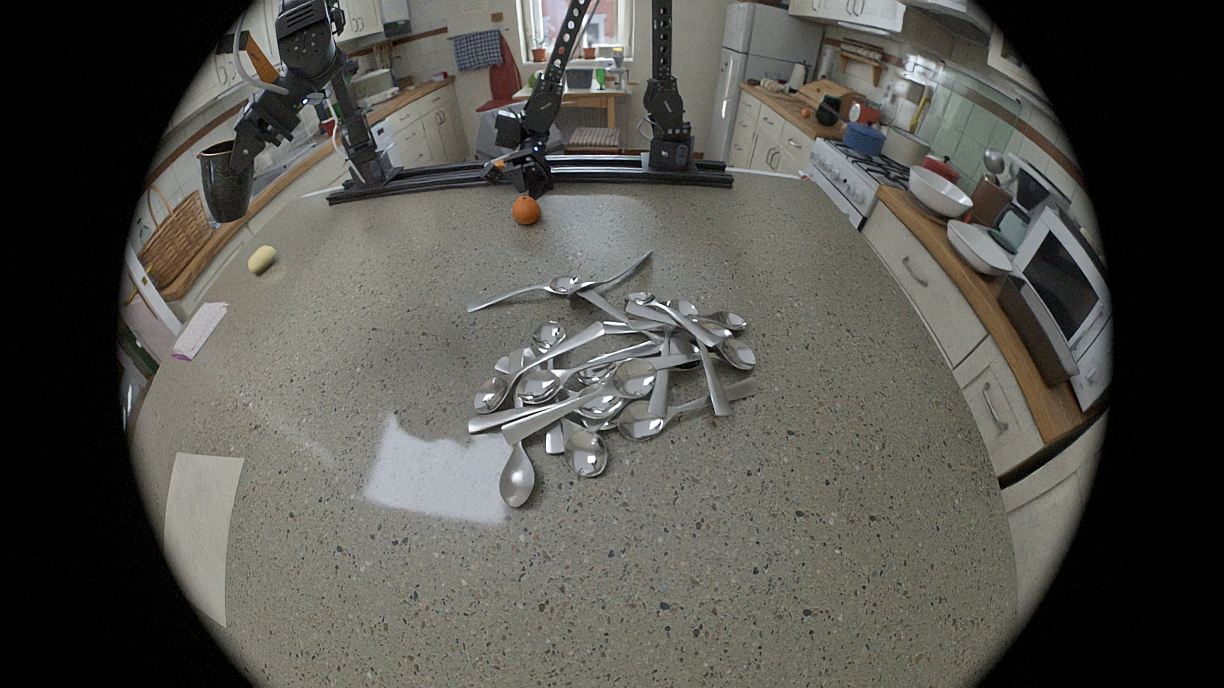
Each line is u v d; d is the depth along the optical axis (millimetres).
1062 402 343
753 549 296
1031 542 309
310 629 211
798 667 217
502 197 740
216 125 804
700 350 412
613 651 240
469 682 212
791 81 1791
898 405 394
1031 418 391
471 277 553
